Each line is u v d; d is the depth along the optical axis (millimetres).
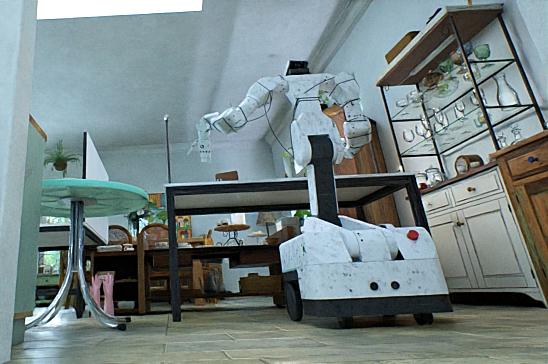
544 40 1350
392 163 3906
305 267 1630
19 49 1282
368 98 4301
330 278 1521
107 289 2924
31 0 1428
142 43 4887
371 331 1372
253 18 4529
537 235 1952
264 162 8177
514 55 2459
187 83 5870
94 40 4788
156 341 1354
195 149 8293
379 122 4105
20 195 1227
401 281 1505
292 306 1916
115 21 4473
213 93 6203
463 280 2551
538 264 1955
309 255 1589
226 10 4379
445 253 2705
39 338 1623
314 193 2042
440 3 3143
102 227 4153
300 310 1860
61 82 5688
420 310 1469
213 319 2277
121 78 5654
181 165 8206
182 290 3199
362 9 4303
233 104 6601
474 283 2460
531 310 1924
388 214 3663
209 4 4276
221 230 3612
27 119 1325
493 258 2307
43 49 4916
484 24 2669
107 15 4371
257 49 5117
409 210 3668
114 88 5918
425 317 1480
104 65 5316
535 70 2374
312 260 1572
